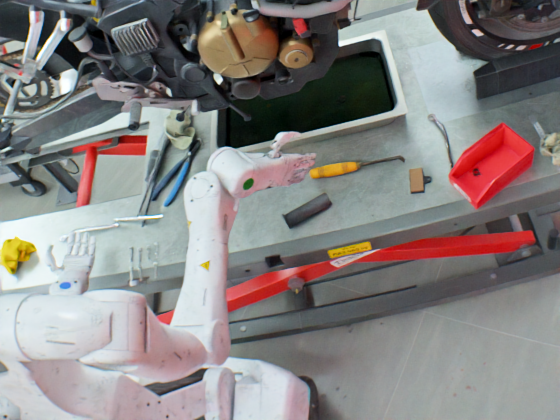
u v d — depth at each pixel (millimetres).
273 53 1192
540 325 1625
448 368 1631
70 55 1345
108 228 1554
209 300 1005
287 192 1464
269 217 1427
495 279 1735
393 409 1594
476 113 1448
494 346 1631
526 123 1377
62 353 723
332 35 1238
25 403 875
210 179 1153
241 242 1399
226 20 1132
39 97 1665
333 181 1444
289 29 1220
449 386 1590
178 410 1210
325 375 1736
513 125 1386
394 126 1504
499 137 1330
